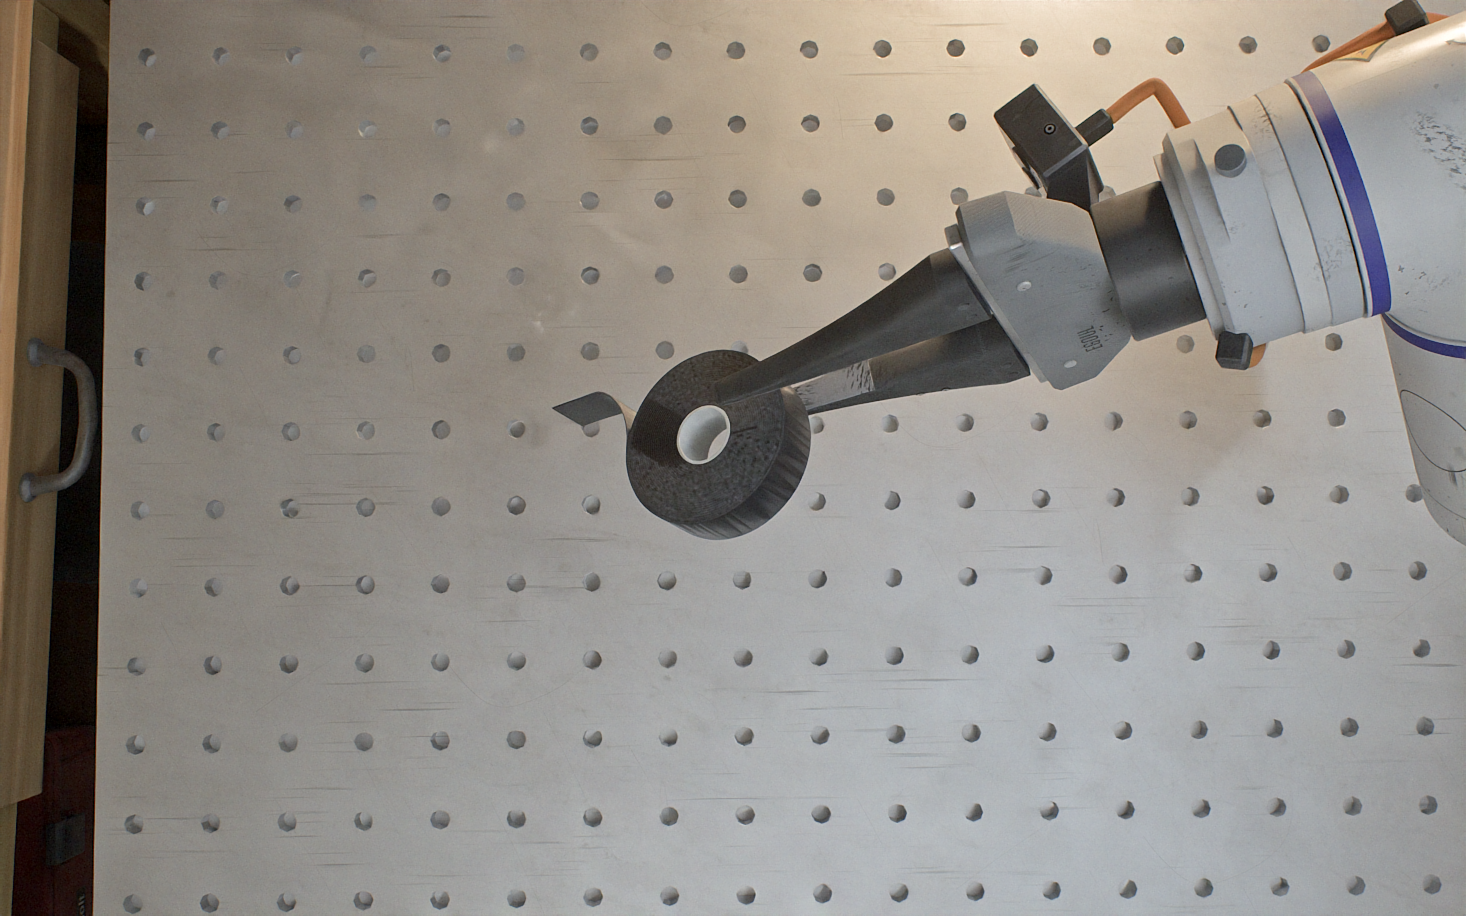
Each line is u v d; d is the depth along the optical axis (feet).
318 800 2.862
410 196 2.949
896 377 1.967
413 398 2.920
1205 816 2.872
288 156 2.953
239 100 2.961
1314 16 2.987
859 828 2.865
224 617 2.887
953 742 2.878
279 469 2.908
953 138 2.964
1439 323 1.718
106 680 2.876
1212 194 1.636
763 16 2.980
